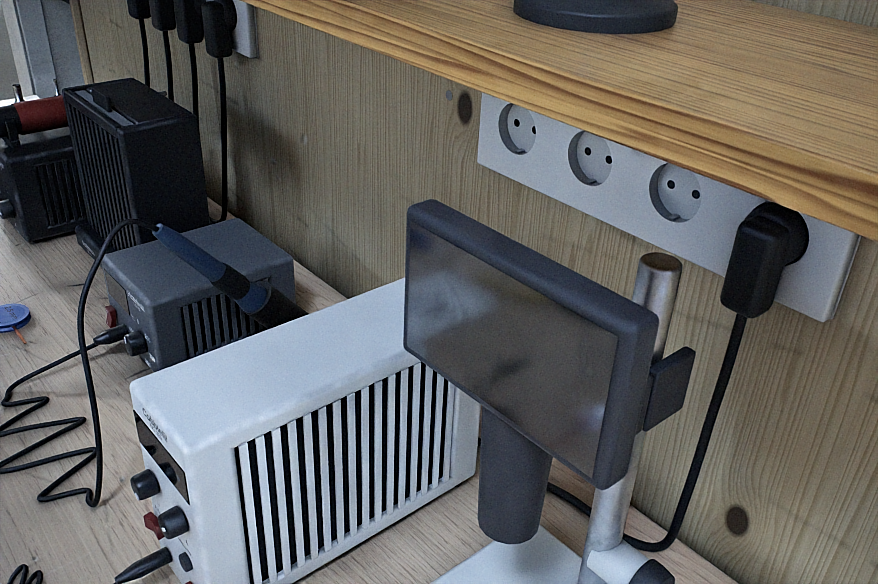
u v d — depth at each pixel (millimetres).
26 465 642
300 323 551
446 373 381
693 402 574
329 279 928
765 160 260
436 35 361
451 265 353
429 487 616
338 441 520
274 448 484
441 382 567
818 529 527
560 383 322
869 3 407
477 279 342
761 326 513
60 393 726
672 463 608
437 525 612
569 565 568
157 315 703
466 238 342
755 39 372
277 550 532
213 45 887
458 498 637
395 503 599
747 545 577
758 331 515
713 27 389
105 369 759
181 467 455
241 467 473
